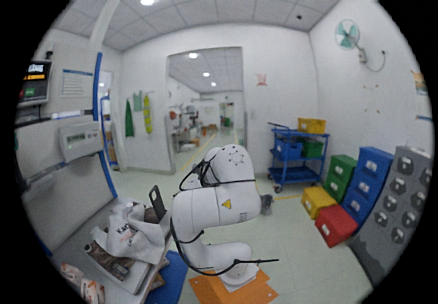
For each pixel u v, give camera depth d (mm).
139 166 2368
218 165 233
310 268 482
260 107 1895
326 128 1601
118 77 1892
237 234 1017
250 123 1970
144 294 116
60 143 202
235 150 235
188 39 1671
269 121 1935
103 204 447
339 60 974
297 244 772
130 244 234
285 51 1601
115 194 557
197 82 5824
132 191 1628
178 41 1687
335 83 1212
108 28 828
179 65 3435
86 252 130
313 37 1323
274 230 1009
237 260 211
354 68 762
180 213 172
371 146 700
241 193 196
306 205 1204
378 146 607
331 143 1484
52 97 140
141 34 1422
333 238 597
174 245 848
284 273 523
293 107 1839
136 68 1848
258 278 285
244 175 210
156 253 261
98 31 262
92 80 364
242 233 1026
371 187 521
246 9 1155
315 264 499
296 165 2075
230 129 9820
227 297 209
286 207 1326
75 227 201
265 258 709
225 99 8821
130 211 323
